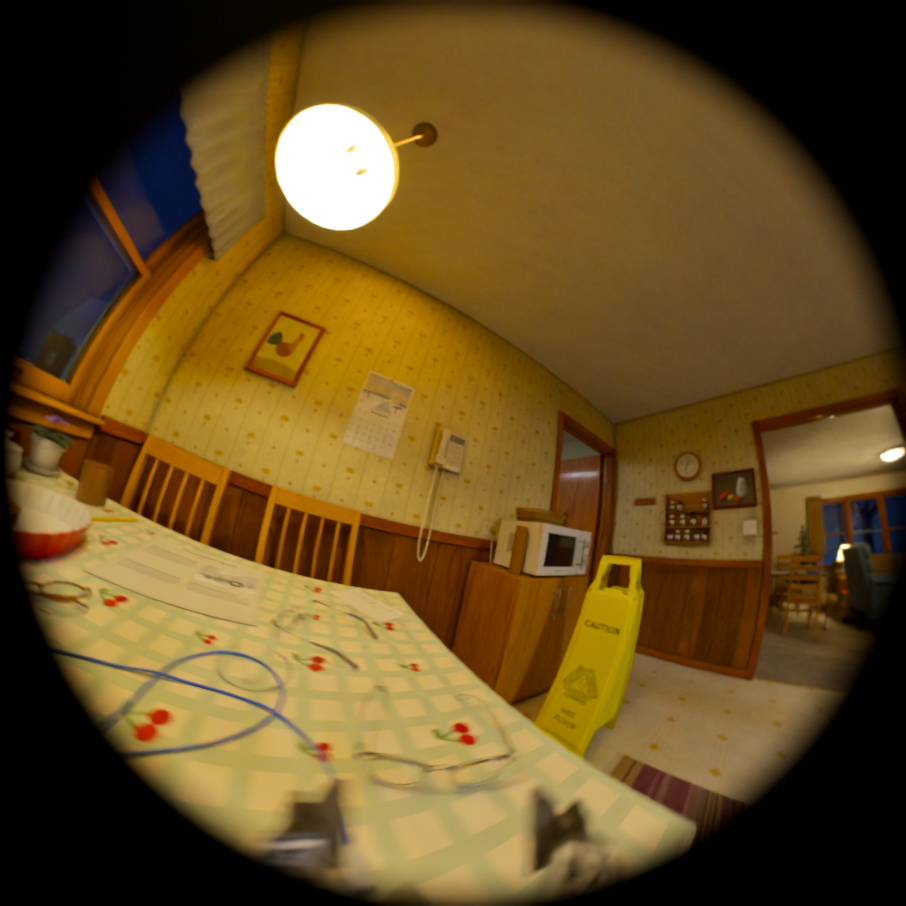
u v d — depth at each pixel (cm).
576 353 180.0
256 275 93.9
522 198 81.5
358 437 118.1
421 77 30.9
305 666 20.9
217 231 49.7
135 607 11.1
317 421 108.4
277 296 101.1
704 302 93.4
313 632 29.8
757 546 99.8
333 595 48.3
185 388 72.3
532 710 86.4
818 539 168.3
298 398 104.5
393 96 38.0
